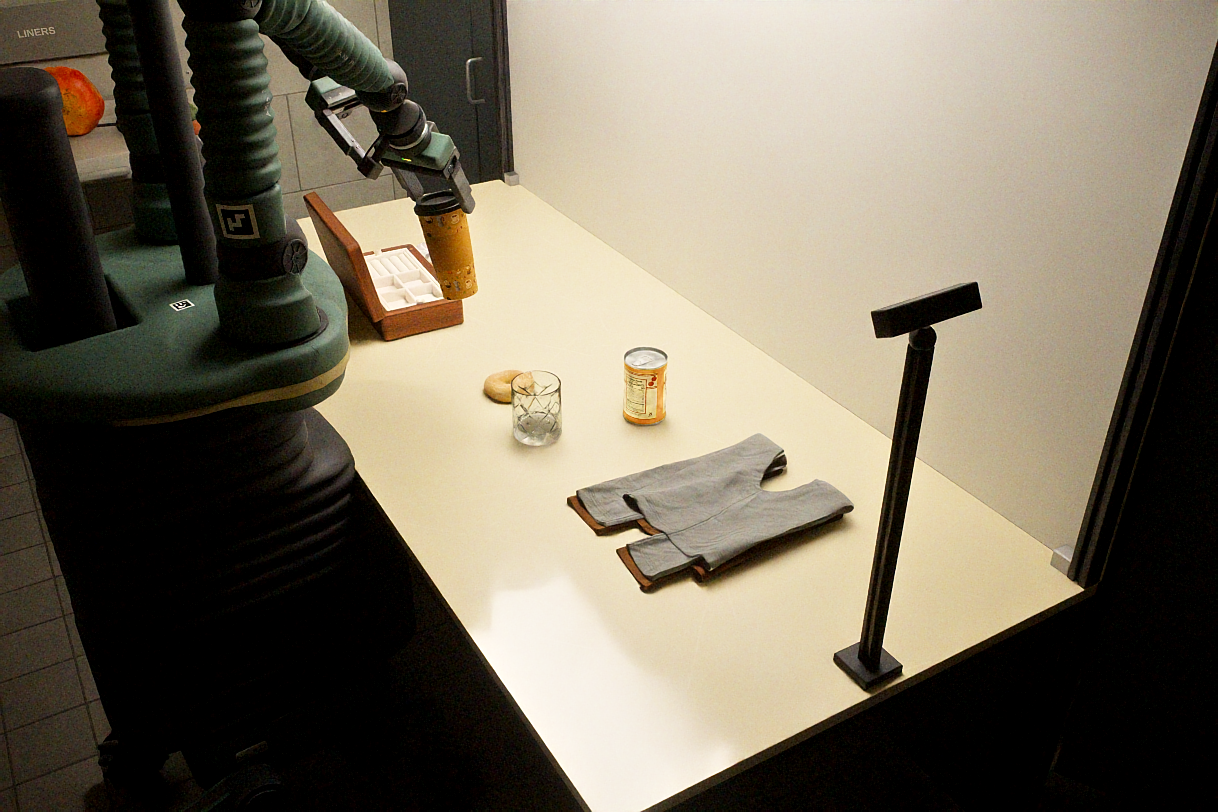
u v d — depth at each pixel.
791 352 1.979
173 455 1.478
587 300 2.233
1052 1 1.333
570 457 1.763
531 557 1.554
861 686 1.349
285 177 3.482
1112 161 1.320
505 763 2.177
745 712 1.314
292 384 1.403
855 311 1.798
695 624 1.440
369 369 1.999
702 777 1.233
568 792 1.281
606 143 2.351
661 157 2.179
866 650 1.353
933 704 1.988
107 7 1.516
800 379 1.969
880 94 1.620
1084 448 1.471
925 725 2.025
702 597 1.484
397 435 1.816
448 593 1.491
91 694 2.329
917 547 1.573
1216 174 1.203
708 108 1.999
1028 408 1.536
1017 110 1.419
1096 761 1.726
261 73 1.268
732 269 2.070
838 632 1.428
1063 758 1.757
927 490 1.689
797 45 1.748
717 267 2.111
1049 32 1.348
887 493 1.237
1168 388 1.745
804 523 1.570
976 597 1.485
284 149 3.441
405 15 3.295
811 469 1.735
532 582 1.510
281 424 1.578
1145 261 1.318
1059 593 1.491
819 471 1.731
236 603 1.671
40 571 2.663
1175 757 1.648
